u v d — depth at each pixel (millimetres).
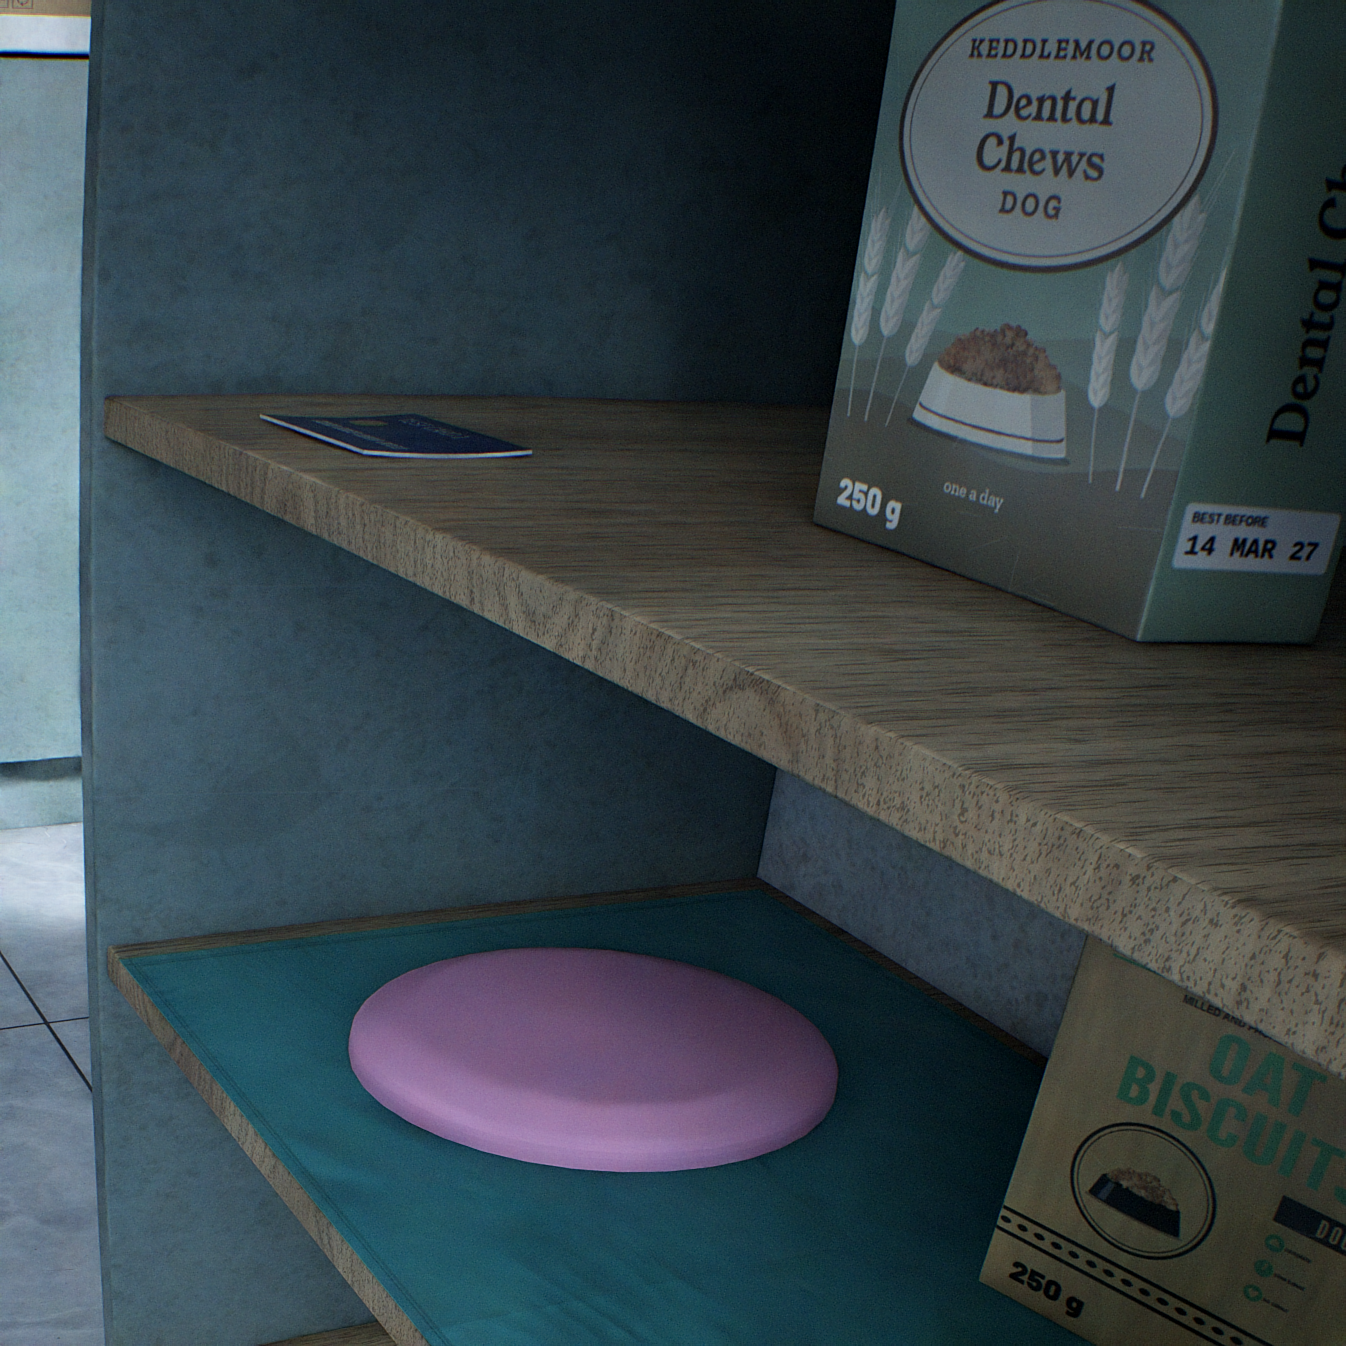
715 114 657
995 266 393
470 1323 560
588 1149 638
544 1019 700
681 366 724
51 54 1386
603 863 867
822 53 656
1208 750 315
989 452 413
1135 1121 529
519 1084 656
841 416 459
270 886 800
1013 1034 771
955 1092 718
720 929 844
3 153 1418
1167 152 338
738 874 905
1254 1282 517
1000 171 382
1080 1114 544
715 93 651
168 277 620
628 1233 611
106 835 752
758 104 661
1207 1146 513
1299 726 338
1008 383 401
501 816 828
